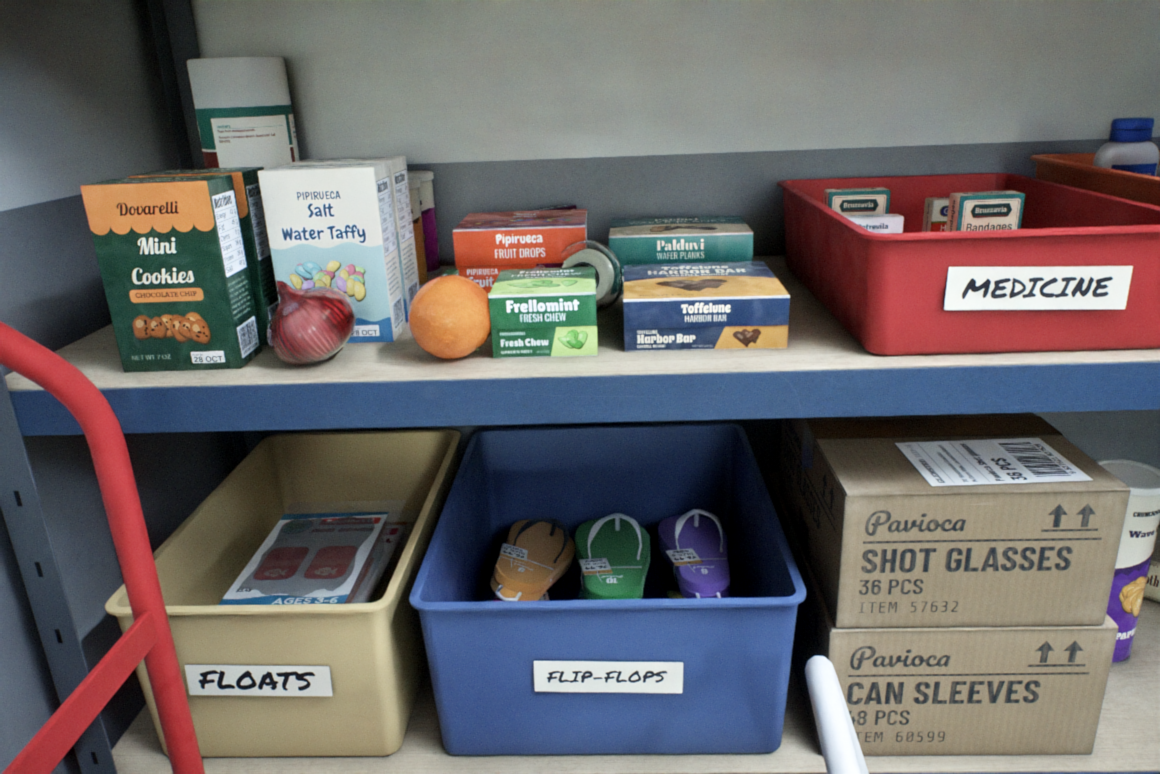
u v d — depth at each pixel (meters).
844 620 0.830
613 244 0.973
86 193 0.727
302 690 0.872
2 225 0.826
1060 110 1.112
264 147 1.039
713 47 1.099
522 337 0.772
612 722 0.882
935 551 0.801
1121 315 0.719
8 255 0.834
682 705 0.871
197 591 1.016
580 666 0.853
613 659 0.851
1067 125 1.118
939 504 0.784
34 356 0.590
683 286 0.807
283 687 0.872
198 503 1.197
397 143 1.152
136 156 1.062
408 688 0.949
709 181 1.157
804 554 0.963
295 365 0.784
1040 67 1.095
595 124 1.136
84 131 0.959
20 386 0.756
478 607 0.824
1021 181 1.013
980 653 0.838
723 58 1.103
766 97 1.118
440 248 1.200
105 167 0.997
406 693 0.940
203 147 1.049
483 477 1.249
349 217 0.803
